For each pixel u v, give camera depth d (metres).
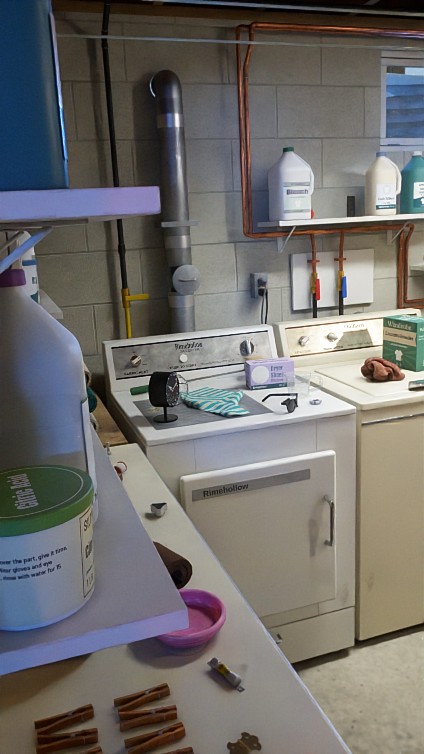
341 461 2.013
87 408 0.657
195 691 0.830
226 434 1.862
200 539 1.231
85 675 0.871
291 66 2.515
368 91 2.642
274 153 2.568
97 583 0.568
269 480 1.901
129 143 2.378
